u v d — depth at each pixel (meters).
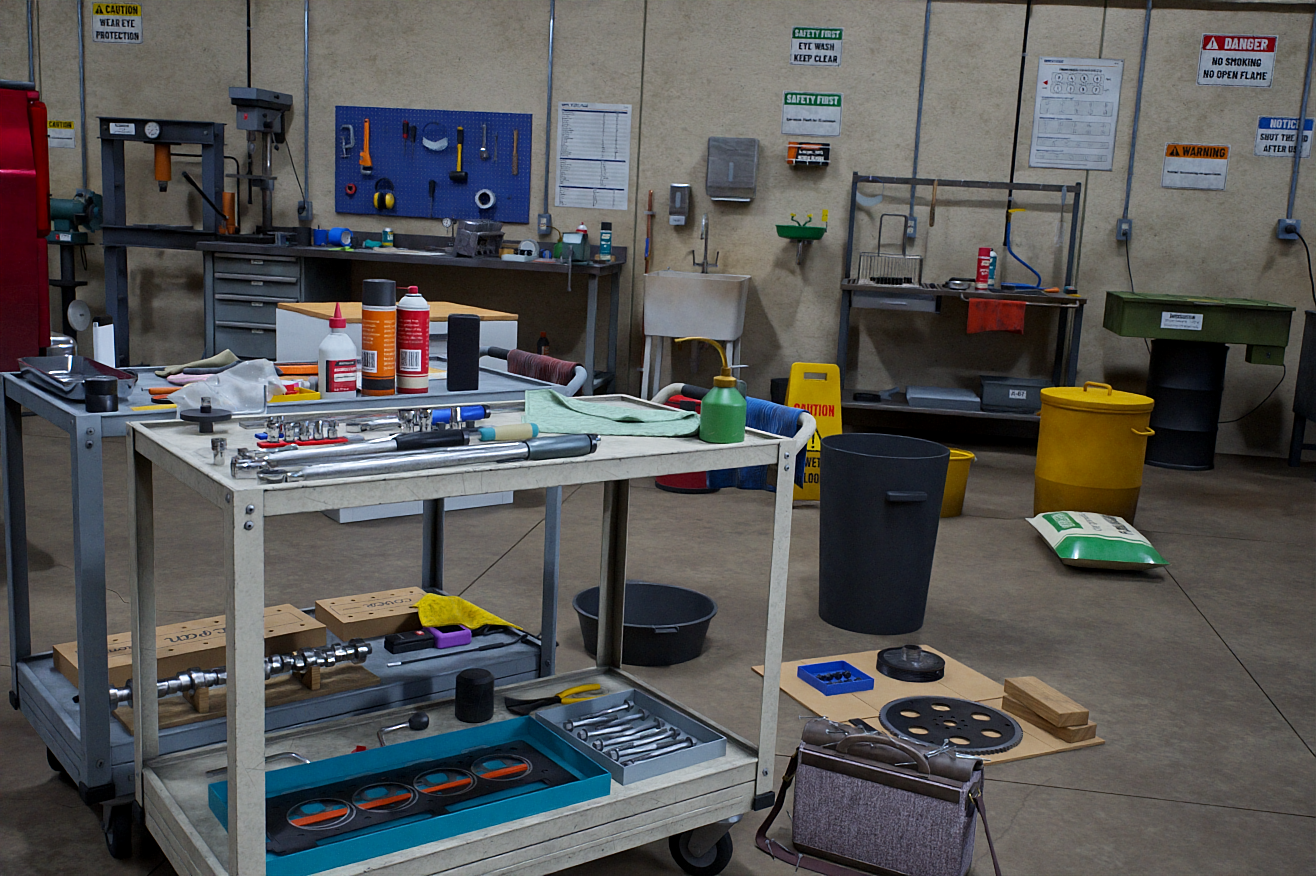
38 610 3.744
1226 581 4.723
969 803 2.419
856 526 3.859
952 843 2.406
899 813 2.448
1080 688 3.556
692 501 5.548
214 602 3.896
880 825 2.469
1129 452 5.207
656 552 4.710
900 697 3.398
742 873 2.475
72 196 8.331
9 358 4.011
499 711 2.558
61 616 3.704
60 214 8.056
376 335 2.515
